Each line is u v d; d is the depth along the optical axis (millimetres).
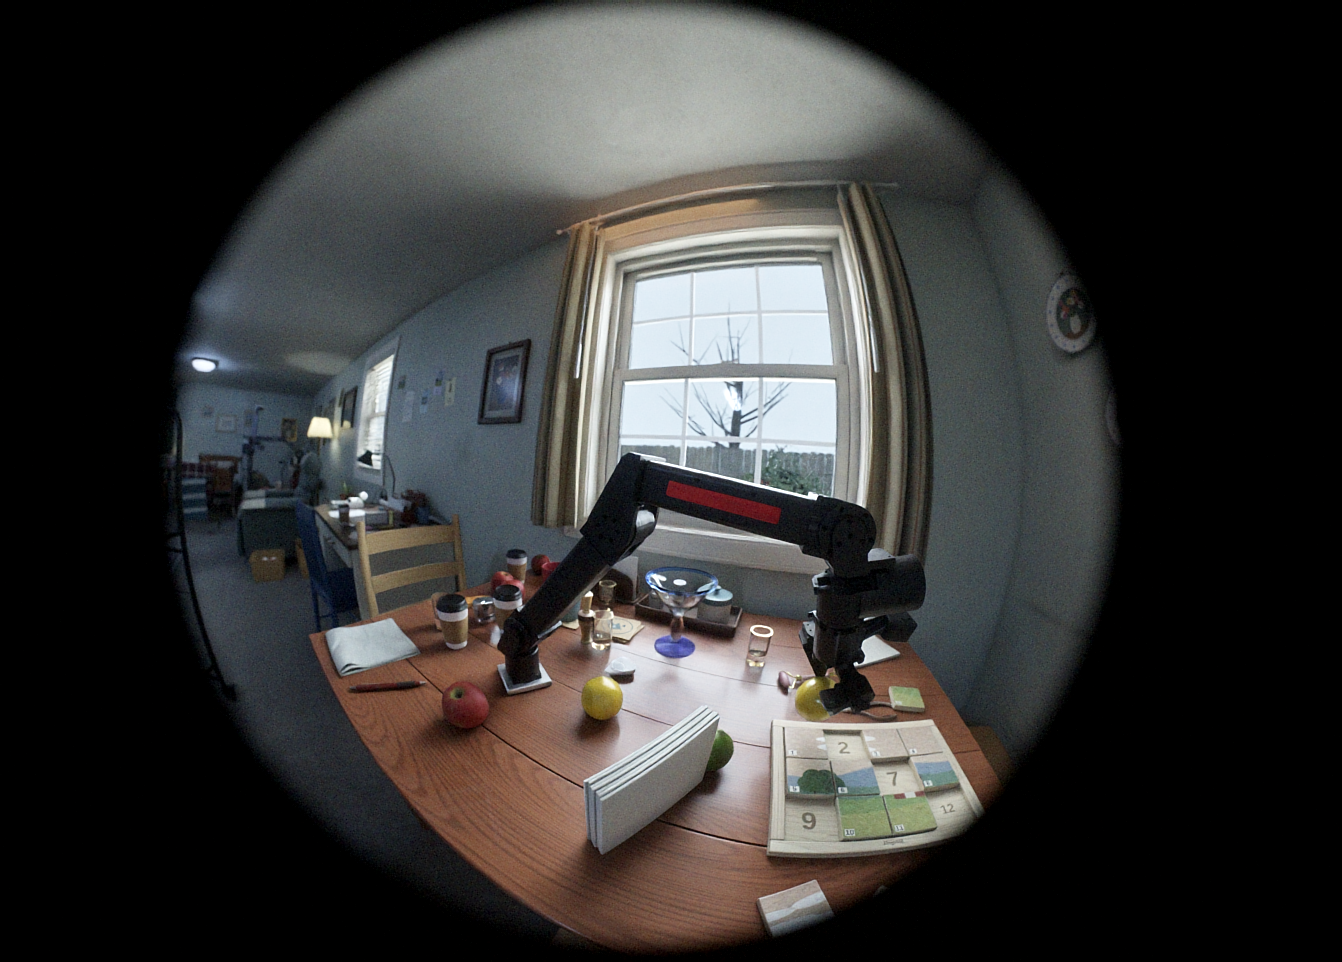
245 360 1700
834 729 310
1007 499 516
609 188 879
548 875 124
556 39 260
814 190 731
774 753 288
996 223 368
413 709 304
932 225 558
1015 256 350
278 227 526
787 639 623
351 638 395
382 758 199
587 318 1042
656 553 982
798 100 395
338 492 2659
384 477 1898
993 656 465
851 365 787
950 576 597
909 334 541
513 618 417
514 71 340
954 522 602
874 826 134
